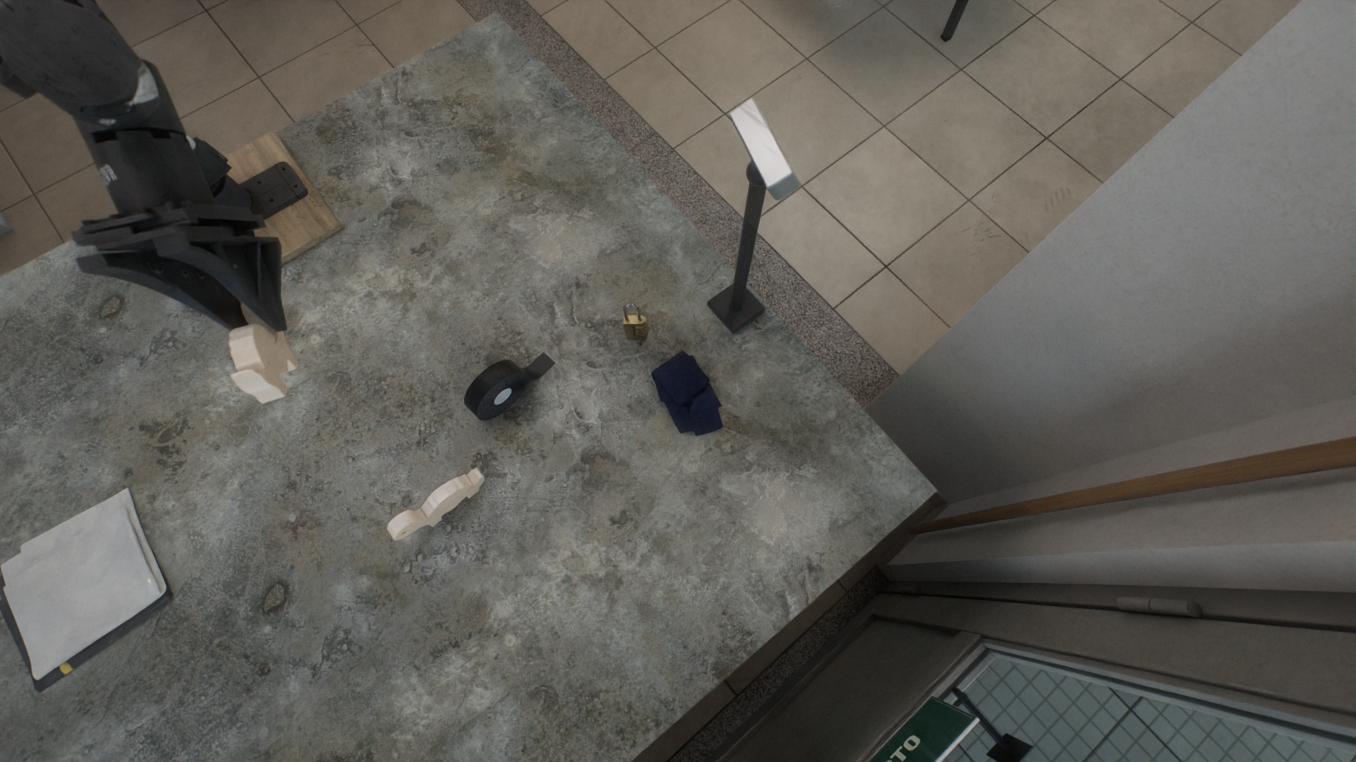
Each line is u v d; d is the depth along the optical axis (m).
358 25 2.225
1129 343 0.822
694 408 0.804
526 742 0.690
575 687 0.707
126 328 0.850
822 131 2.076
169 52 2.178
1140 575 0.715
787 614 0.733
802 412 0.812
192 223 0.420
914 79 2.148
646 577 0.746
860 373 1.800
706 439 0.801
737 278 0.760
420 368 0.832
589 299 0.864
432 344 0.843
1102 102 2.114
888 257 1.922
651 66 2.166
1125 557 0.715
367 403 0.816
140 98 0.386
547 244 0.892
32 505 0.774
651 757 1.486
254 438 0.801
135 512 0.763
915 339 1.834
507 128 0.959
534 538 0.761
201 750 0.688
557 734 0.692
